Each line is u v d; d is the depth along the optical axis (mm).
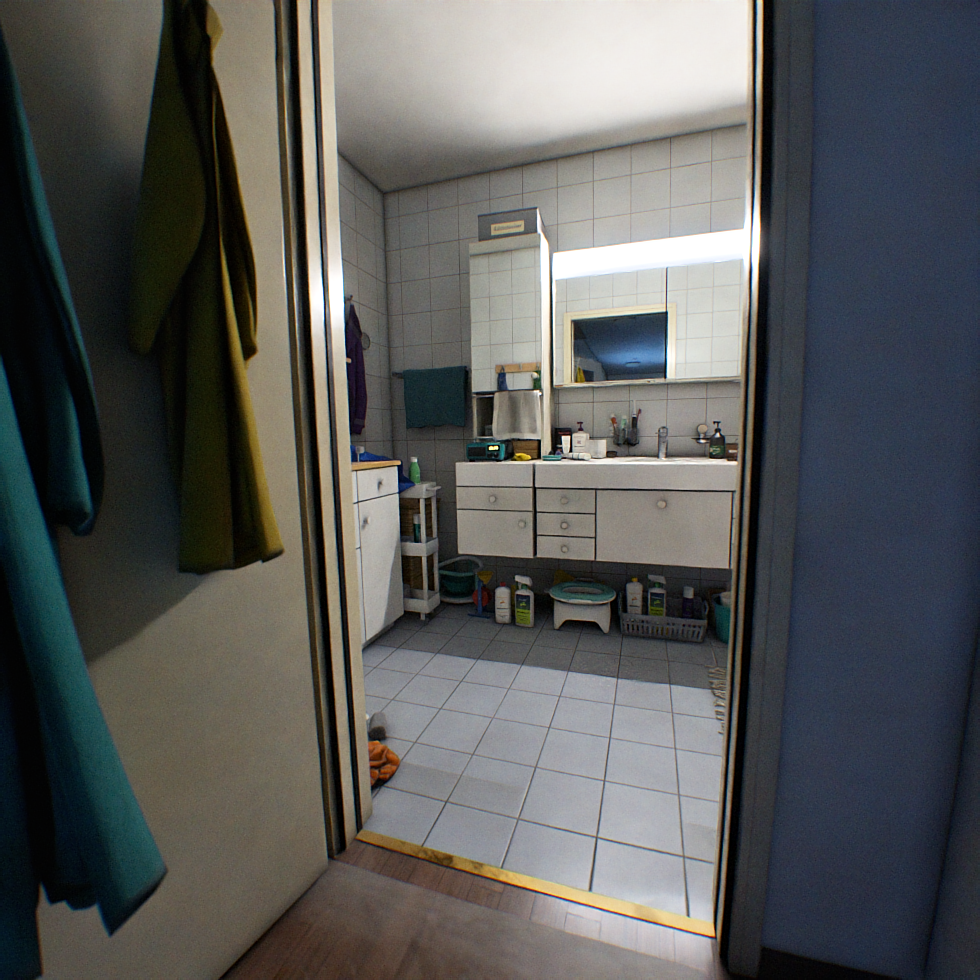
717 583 2562
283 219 909
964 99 583
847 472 679
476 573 2728
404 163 2574
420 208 2830
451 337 2867
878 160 621
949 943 662
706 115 2200
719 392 2446
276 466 884
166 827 724
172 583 725
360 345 2555
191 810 759
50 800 500
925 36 587
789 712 742
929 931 712
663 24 1689
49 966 588
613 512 2141
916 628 674
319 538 1002
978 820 623
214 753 793
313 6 915
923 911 712
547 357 2503
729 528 1996
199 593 763
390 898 969
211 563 663
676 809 1194
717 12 1634
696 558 2052
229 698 815
